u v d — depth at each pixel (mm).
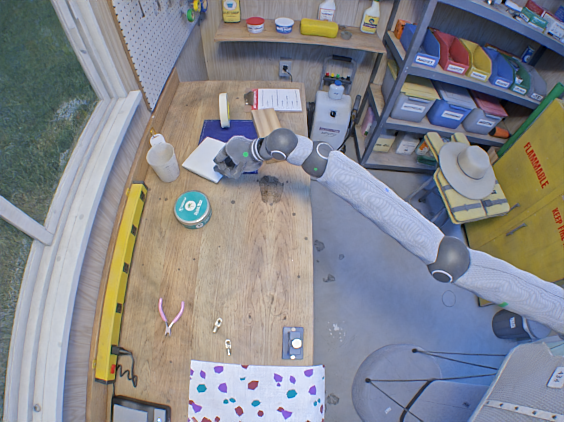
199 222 811
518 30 829
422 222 589
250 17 1259
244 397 623
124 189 800
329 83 1784
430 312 1568
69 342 500
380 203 594
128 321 702
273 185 921
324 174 627
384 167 1973
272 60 1638
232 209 877
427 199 1961
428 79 1438
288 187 919
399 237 607
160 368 648
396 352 1307
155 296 742
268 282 774
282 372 658
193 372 649
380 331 1524
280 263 801
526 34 830
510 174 1307
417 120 1558
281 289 766
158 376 637
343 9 1277
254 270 790
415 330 1518
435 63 1165
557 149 926
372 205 601
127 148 807
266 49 1562
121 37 640
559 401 313
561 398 314
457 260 558
